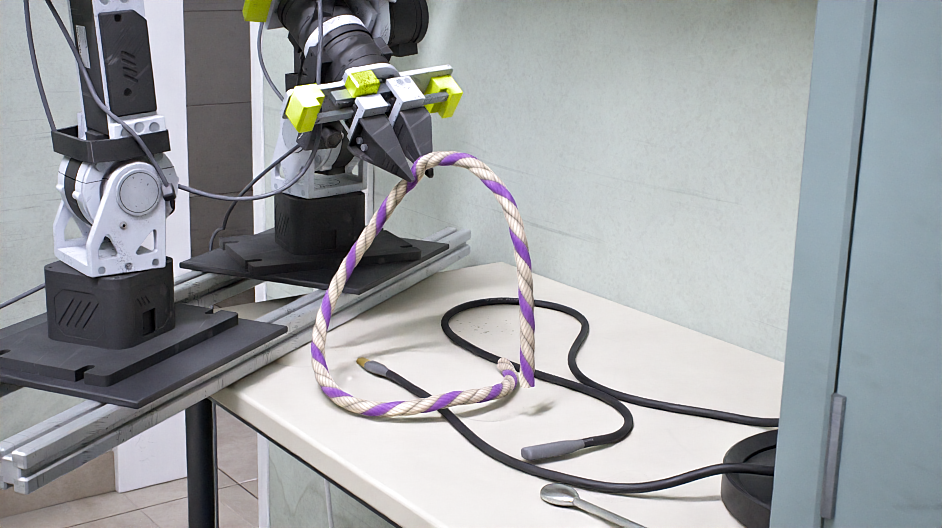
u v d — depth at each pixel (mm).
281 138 1313
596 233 1363
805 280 508
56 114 2416
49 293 1030
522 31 1418
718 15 1188
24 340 1036
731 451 912
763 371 1146
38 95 2389
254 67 1922
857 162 484
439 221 1595
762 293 1189
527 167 1442
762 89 1158
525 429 1001
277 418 1013
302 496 1991
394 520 887
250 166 4146
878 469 492
